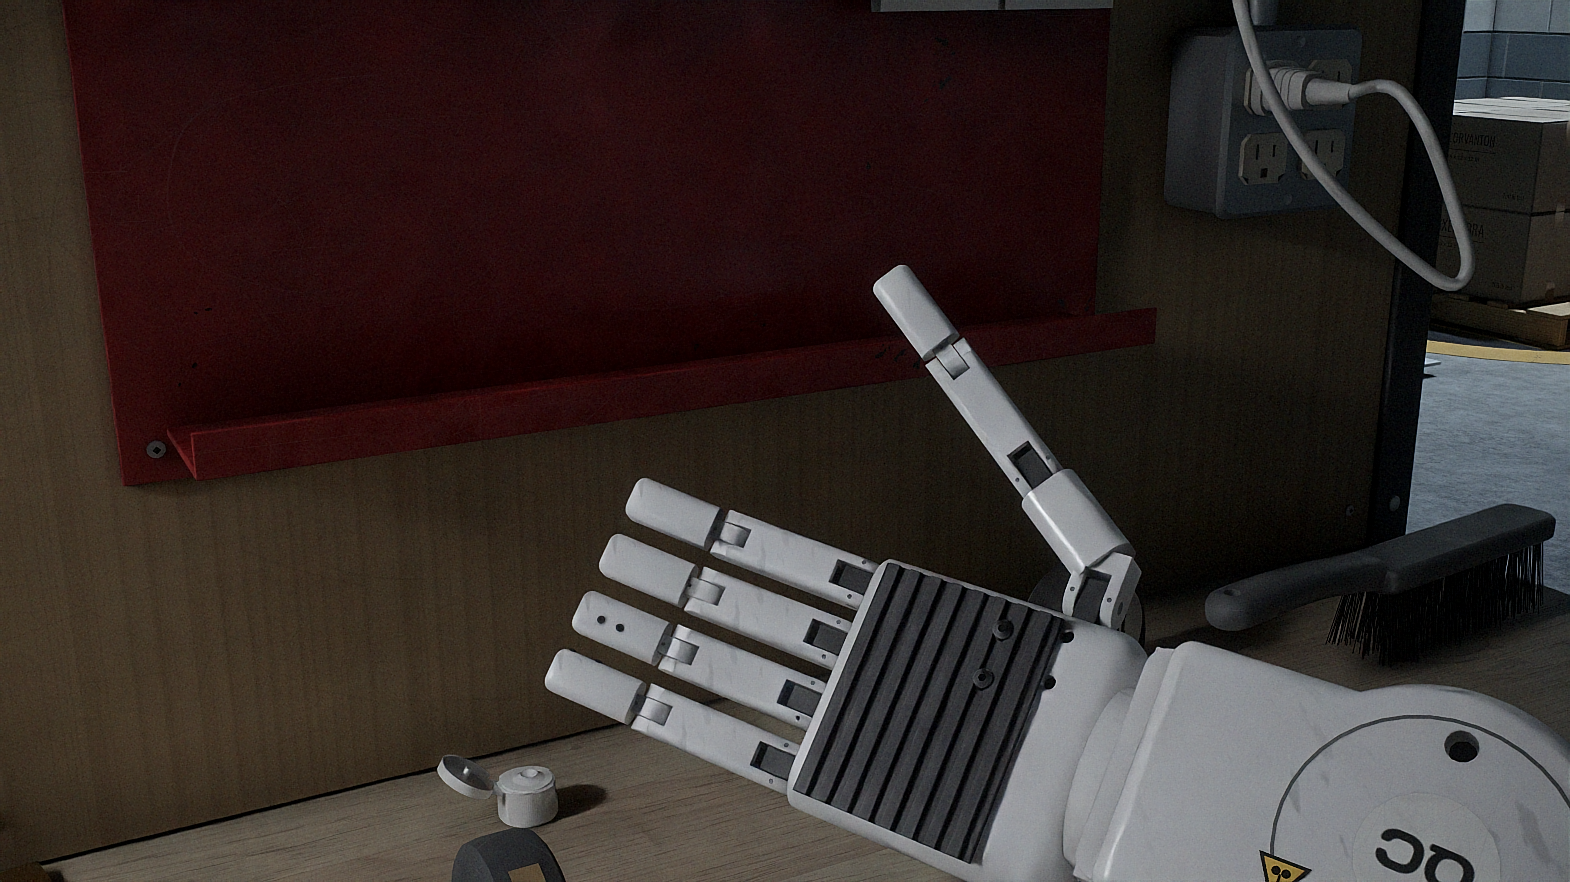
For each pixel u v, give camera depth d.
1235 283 0.973
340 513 0.732
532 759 0.799
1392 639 0.903
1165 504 0.990
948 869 0.436
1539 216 5.578
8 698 0.680
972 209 0.858
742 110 0.777
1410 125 1.015
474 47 0.705
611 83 0.741
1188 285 0.954
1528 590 0.978
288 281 0.691
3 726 0.682
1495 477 4.186
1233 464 1.011
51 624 0.681
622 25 0.736
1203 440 0.992
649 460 0.804
